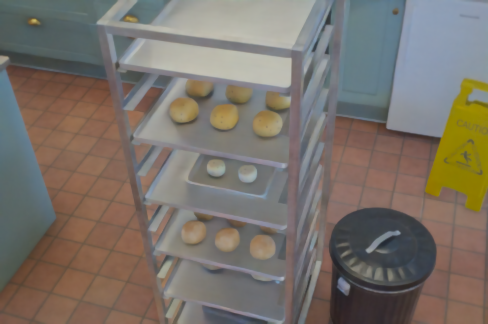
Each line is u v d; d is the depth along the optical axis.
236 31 1.645
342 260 2.192
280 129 1.677
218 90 1.856
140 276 2.778
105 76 3.989
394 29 3.082
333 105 2.066
